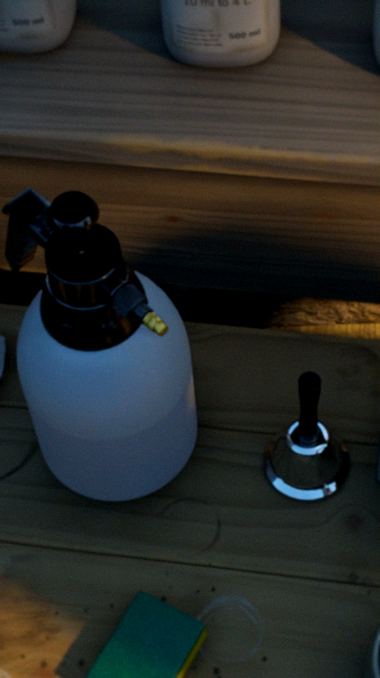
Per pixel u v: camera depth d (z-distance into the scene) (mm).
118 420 966
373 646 935
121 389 949
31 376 968
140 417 972
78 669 1021
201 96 833
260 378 1147
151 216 1157
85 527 1083
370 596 1038
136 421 974
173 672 991
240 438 1118
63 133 824
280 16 866
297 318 1474
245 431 1123
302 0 872
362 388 1136
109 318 919
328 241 1148
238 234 1159
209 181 1105
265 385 1143
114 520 1085
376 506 1078
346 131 812
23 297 1525
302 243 1156
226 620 1035
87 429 974
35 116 832
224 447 1114
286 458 1069
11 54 861
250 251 1177
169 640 1004
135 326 937
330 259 1169
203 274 1217
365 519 1073
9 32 840
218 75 842
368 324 1488
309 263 1179
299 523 1074
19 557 1072
